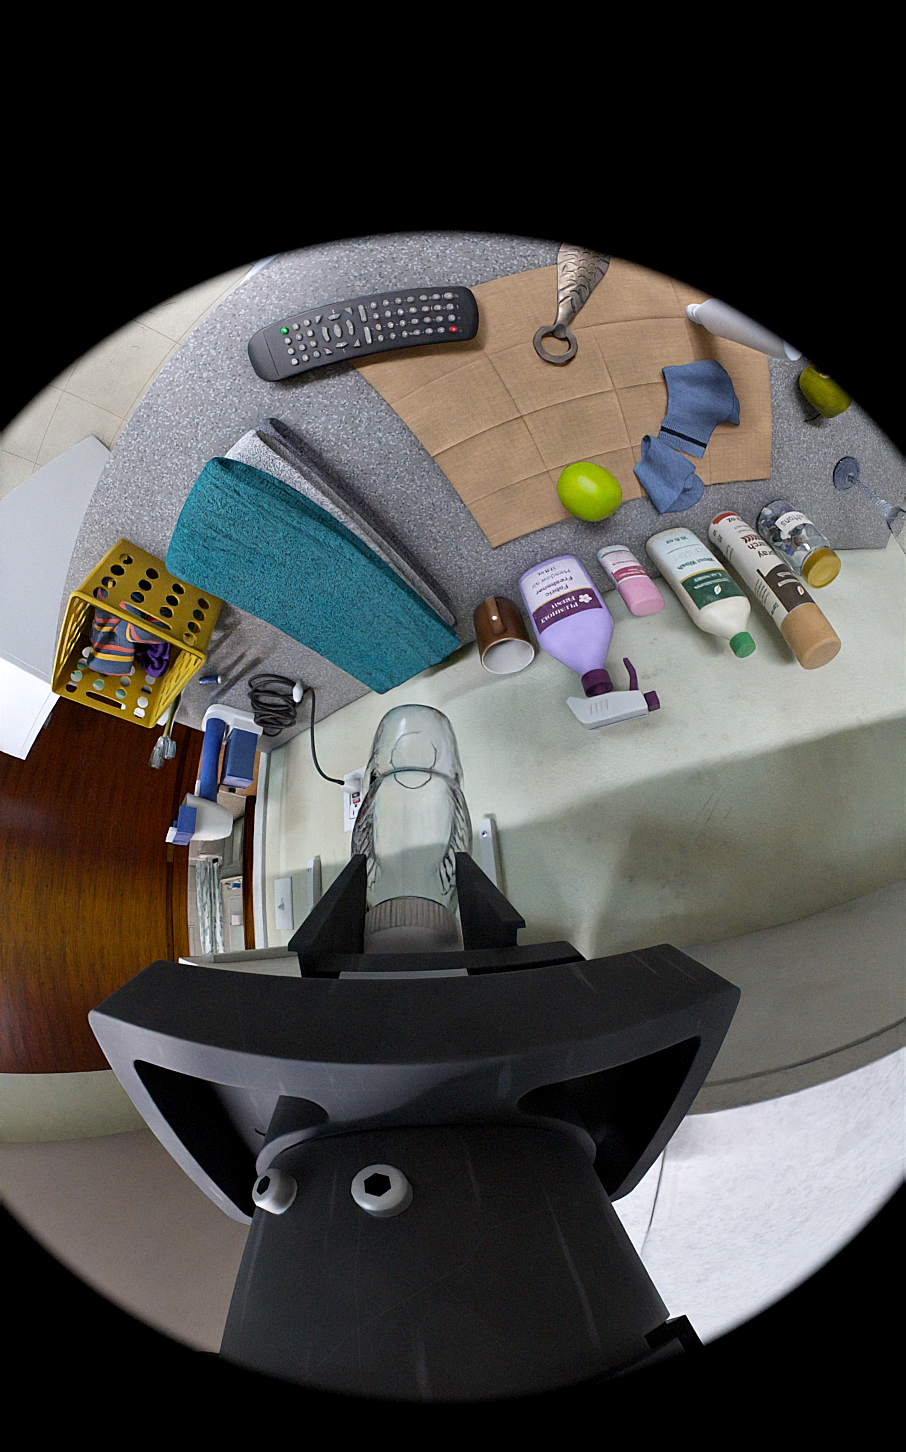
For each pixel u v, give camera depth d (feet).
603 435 0.580
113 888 3.286
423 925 0.369
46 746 2.534
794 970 0.437
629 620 1.323
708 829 1.046
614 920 1.184
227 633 1.358
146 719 1.342
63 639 0.653
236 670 1.638
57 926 2.390
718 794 1.040
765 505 0.612
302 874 2.190
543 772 1.450
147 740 4.094
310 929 0.196
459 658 1.815
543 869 1.376
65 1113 1.494
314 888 2.008
